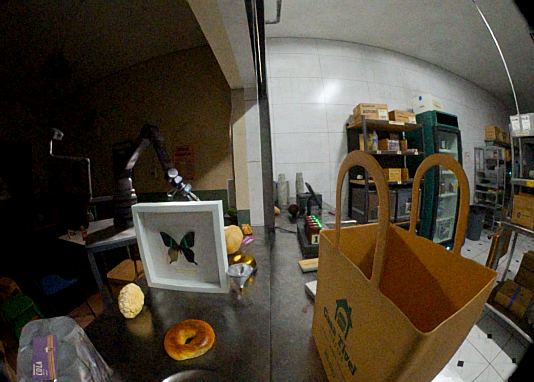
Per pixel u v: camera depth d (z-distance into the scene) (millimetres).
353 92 2035
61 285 876
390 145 1734
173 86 2139
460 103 1881
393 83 1975
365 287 157
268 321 350
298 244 850
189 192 900
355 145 2093
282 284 544
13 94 1057
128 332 272
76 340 126
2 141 1112
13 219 1414
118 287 1681
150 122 2201
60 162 2361
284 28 1801
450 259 153
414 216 236
